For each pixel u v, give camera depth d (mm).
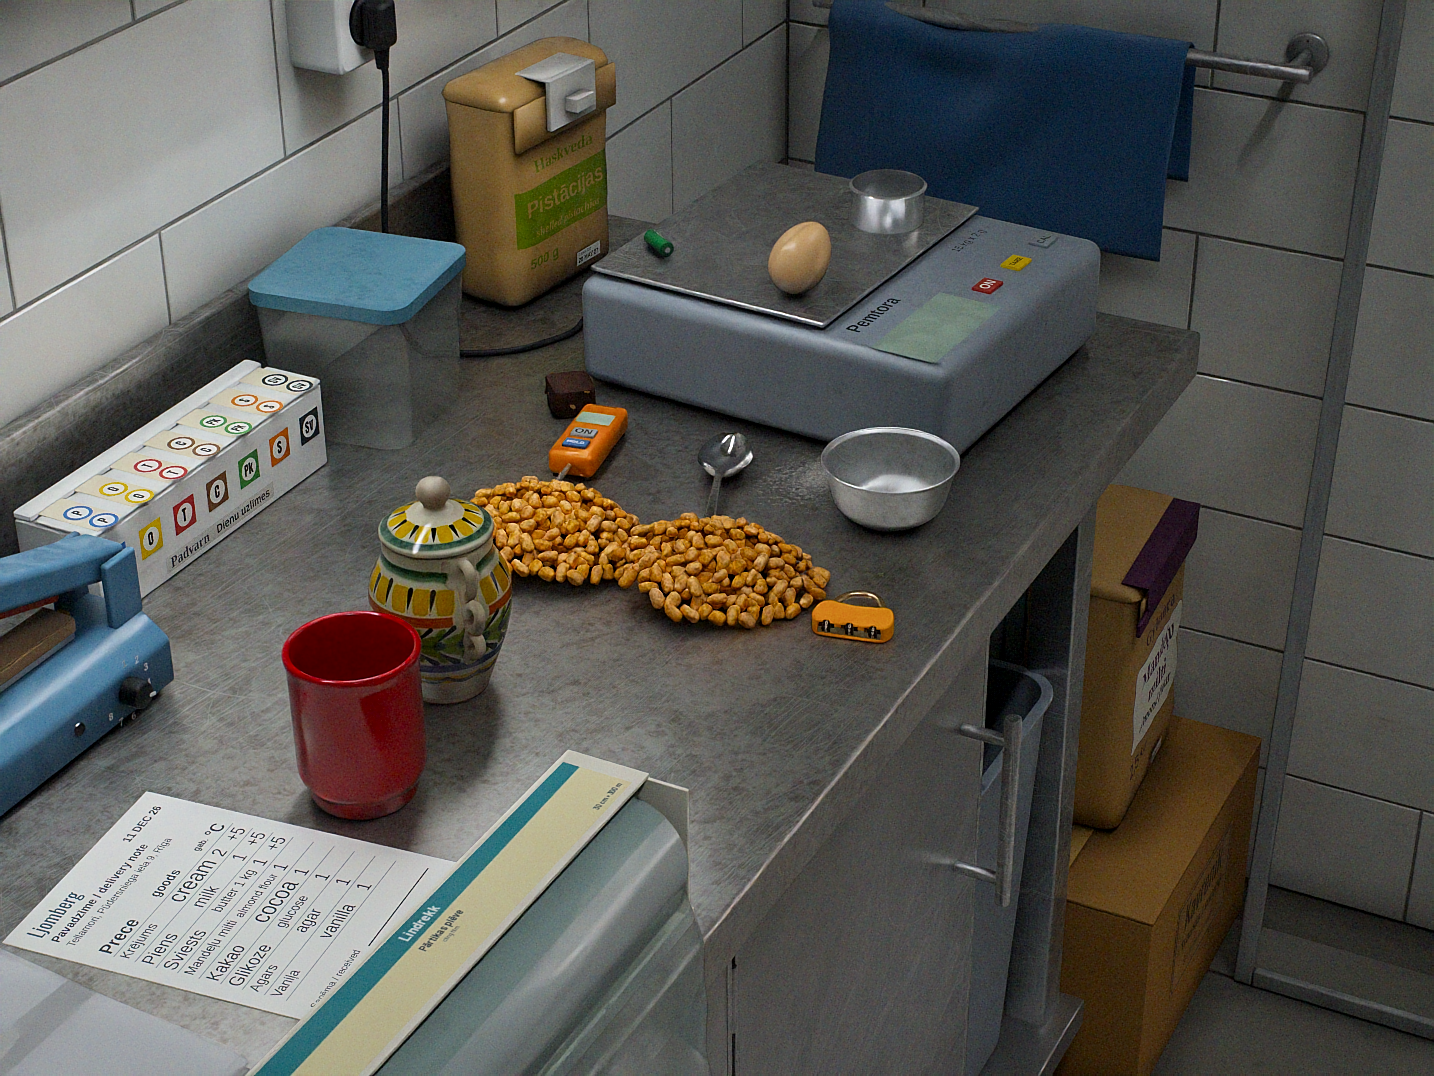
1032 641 2178
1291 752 2749
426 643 1536
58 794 1499
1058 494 1804
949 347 1807
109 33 1699
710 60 2498
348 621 1483
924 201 1975
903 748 1700
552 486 1713
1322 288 2492
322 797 1465
